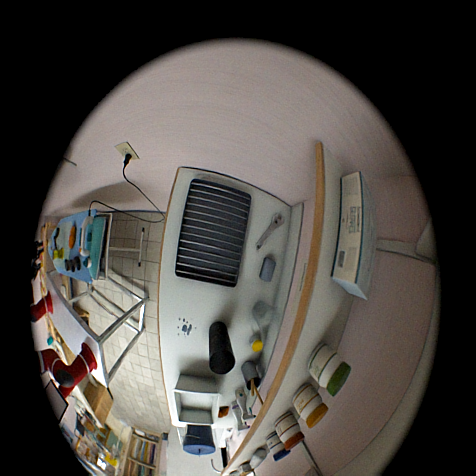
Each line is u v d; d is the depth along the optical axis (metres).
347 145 0.102
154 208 0.956
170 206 0.416
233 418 0.811
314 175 0.279
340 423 0.168
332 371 0.157
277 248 0.568
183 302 0.522
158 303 0.494
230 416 0.794
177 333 0.546
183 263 0.483
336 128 0.085
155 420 1.756
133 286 1.188
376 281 0.163
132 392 1.480
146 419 1.704
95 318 1.056
